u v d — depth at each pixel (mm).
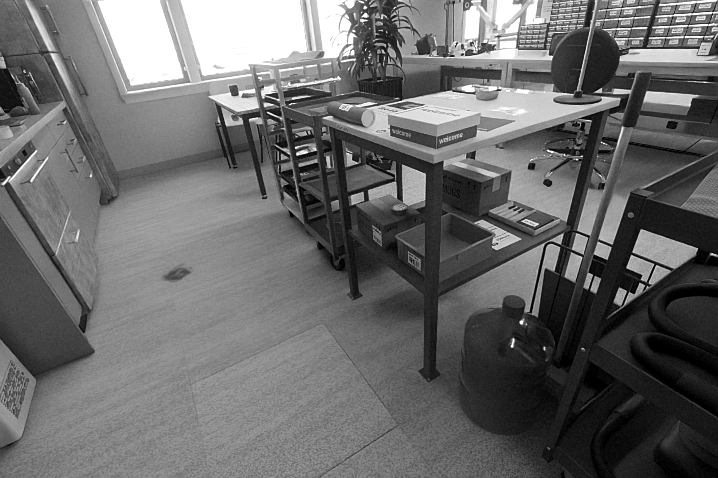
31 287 1420
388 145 1048
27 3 2565
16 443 1294
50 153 2131
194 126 4003
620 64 2486
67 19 3147
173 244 2491
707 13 2539
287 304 1825
